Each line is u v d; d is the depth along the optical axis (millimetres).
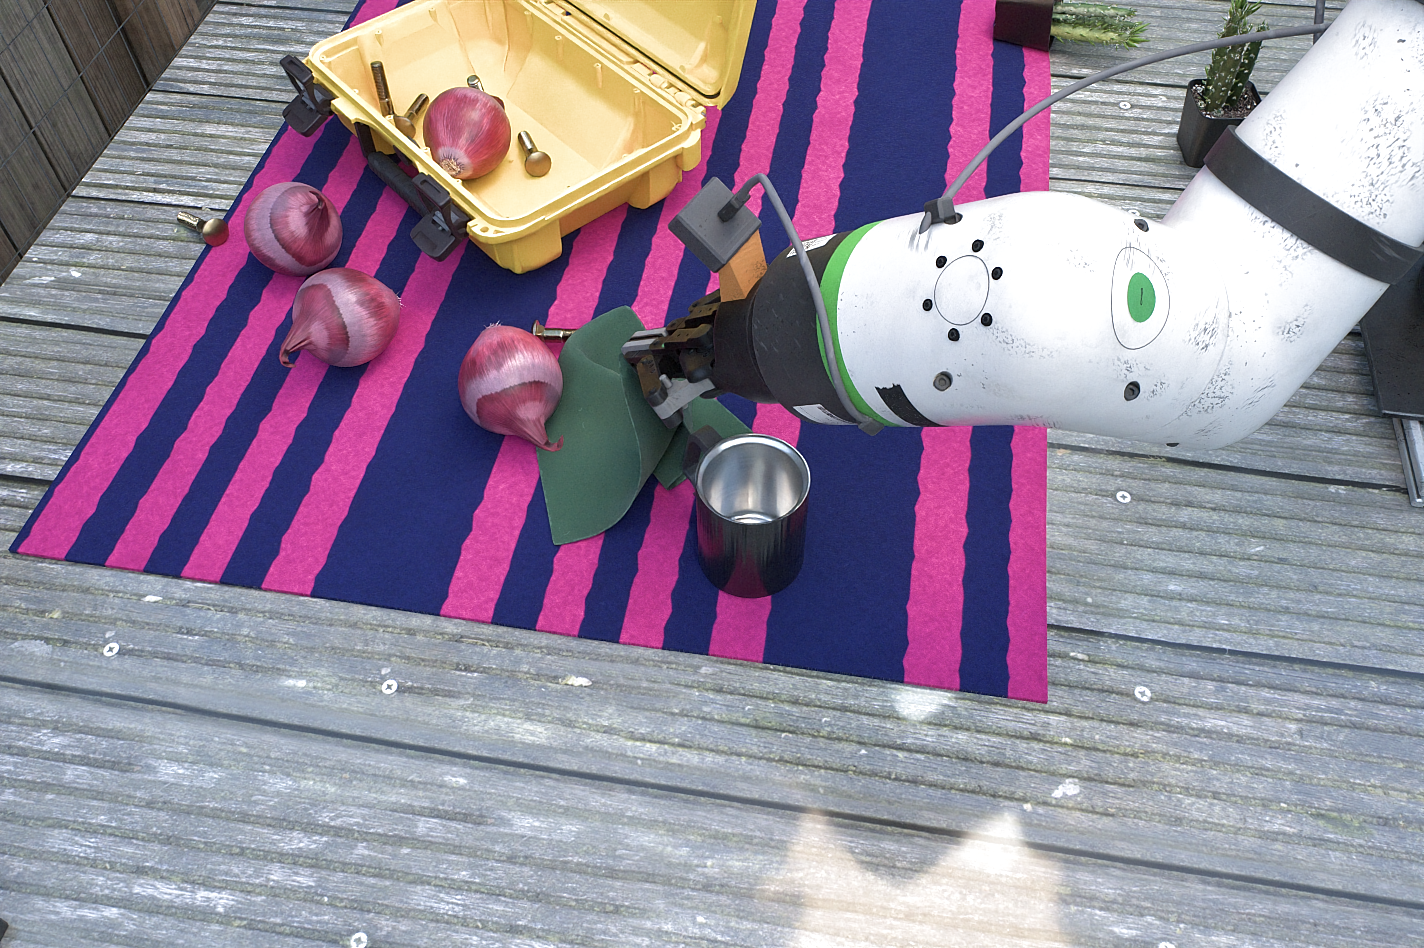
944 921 659
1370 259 538
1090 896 666
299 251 929
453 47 1103
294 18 1210
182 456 862
